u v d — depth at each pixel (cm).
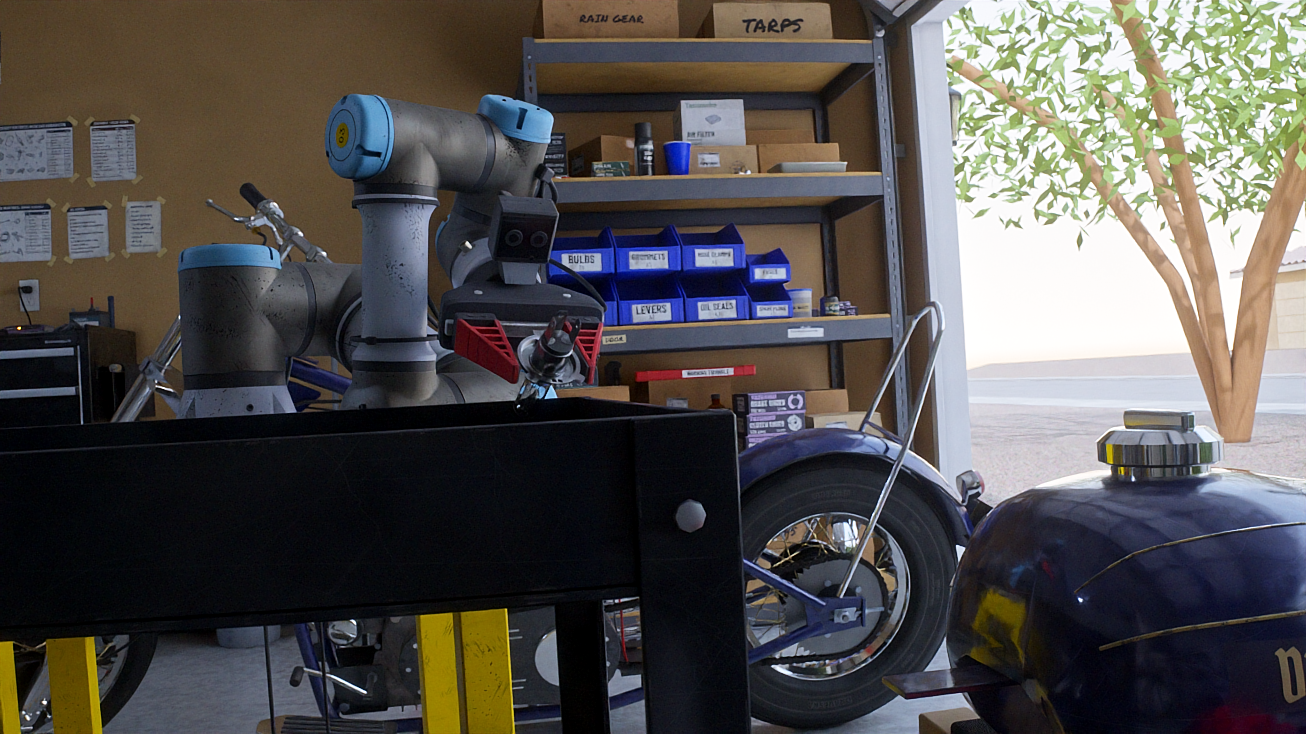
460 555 28.9
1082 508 50.7
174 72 360.9
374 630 211.4
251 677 297.4
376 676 209.5
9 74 351.9
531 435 29.3
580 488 29.5
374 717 256.6
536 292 72.1
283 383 89.5
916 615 228.1
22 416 306.6
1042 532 52.0
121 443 65.9
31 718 193.4
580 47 319.6
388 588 28.6
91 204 355.8
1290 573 44.5
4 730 67.8
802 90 389.5
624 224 382.5
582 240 357.4
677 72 358.2
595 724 70.6
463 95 376.6
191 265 85.2
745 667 29.7
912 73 363.9
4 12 351.8
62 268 353.9
